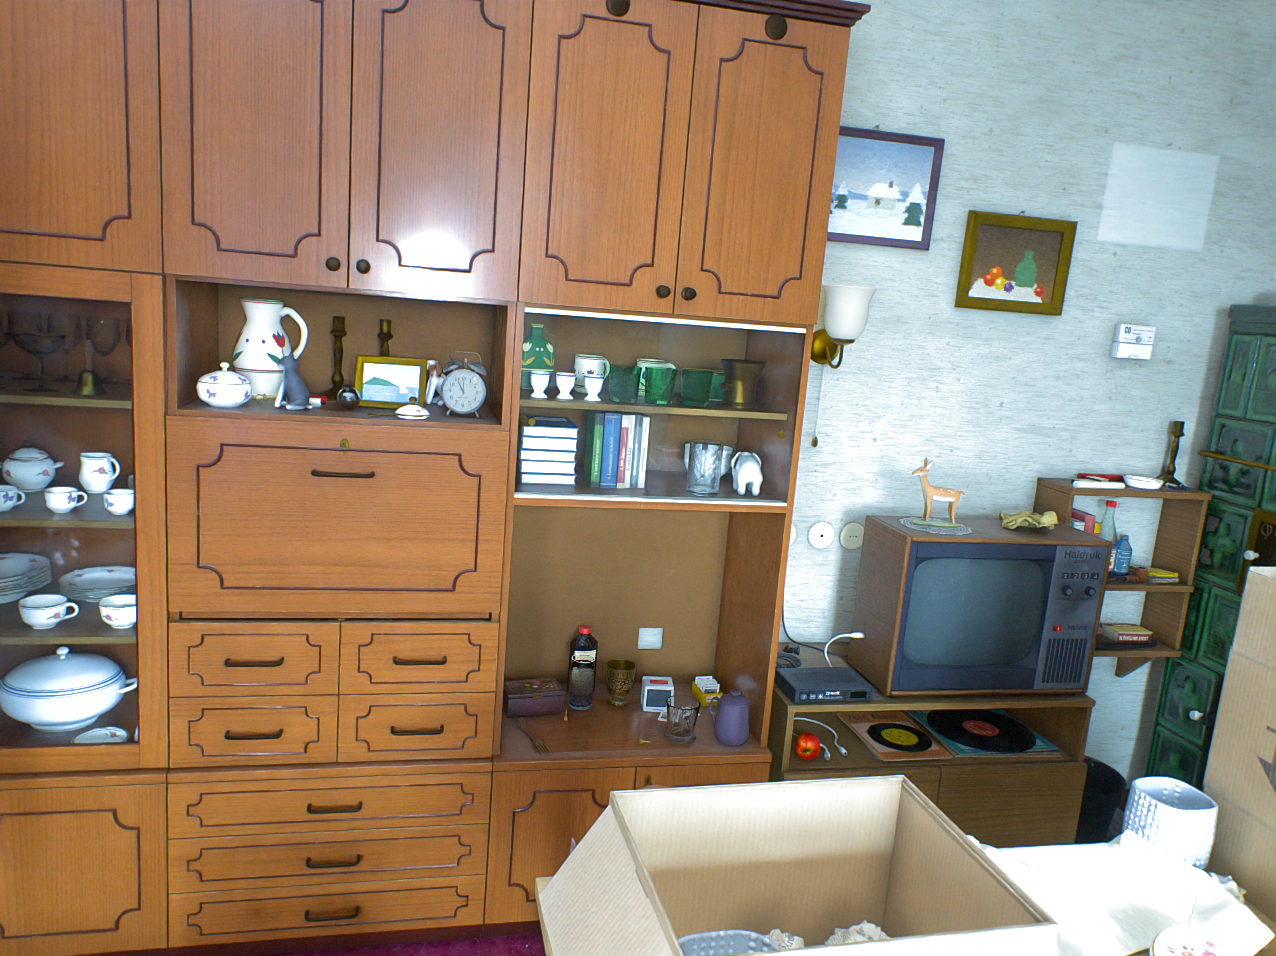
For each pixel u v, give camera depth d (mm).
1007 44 2640
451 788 2225
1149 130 2783
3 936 2067
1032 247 2770
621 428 2327
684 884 1174
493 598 2174
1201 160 2839
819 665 2684
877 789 1214
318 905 2212
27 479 2170
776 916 1216
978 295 2768
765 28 2050
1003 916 1020
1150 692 3192
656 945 897
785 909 1217
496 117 1971
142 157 1848
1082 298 2846
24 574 2170
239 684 2087
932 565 2448
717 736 2420
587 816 2316
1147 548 3074
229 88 1856
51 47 1781
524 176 2016
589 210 2048
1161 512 3053
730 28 2036
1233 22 2772
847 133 2577
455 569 2142
